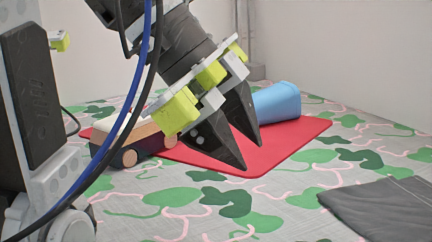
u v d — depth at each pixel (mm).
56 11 1018
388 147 797
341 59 997
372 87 940
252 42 1228
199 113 389
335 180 694
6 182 293
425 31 807
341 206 605
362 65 951
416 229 551
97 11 449
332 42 1009
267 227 586
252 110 488
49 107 292
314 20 1041
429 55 810
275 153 783
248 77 1221
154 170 751
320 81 1064
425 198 618
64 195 285
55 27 1026
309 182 693
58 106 300
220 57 509
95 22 1066
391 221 572
